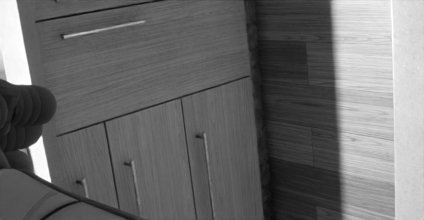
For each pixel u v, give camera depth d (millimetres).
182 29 1685
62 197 96
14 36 1356
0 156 110
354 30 1710
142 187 1653
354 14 1695
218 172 1866
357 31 1704
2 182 96
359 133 1797
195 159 1787
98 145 1531
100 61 1503
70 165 1478
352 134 1819
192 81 1738
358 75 1743
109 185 1571
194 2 1705
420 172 637
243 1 1849
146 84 1618
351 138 1826
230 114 1872
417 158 635
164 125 1683
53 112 164
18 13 1307
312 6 1802
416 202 651
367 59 1704
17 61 1380
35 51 1349
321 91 1866
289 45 1915
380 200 1804
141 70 1600
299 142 1998
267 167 2139
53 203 94
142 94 1613
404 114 633
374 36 1665
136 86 1595
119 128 1572
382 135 1735
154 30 1614
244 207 1977
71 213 92
